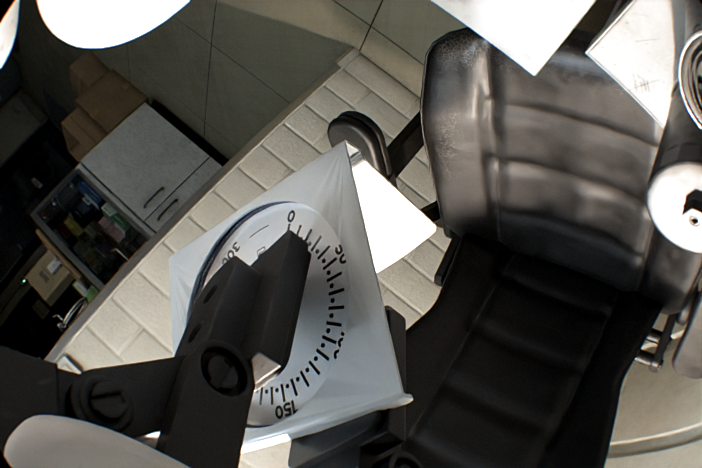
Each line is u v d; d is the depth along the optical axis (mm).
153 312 1197
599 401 793
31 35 3342
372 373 107
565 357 897
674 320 853
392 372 104
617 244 877
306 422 113
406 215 153
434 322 969
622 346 830
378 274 1384
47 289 2553
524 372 911
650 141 673
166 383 83
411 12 1399
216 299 108
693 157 257
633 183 751
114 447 50
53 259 2629
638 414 1058
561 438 799
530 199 934
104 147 2513
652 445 928
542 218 958
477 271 1013
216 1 1846
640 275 865
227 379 87
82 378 72
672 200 284
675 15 302
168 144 2614
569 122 760
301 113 1495
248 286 114
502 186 938
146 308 1196
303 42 1753
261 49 1913
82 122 2676
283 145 1443
